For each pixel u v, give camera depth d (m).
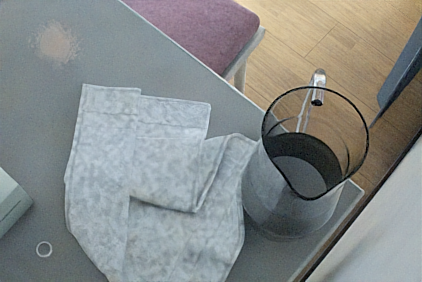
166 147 0.720
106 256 0.652
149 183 0.693
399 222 0.514
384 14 1.750
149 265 0.659
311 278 1.186
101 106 0.743
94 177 0.688
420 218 0.410
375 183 1.513
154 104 0.756
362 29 1.722
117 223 0.672
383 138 1.569
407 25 1.736
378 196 1.221
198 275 0.660
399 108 1.611
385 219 0.667
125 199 0.680
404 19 1.745
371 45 1.698
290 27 1.716
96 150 0.715
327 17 1.736
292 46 1.687
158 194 0.688
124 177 0.688
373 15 1.747
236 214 0.674
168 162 0.706
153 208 0.697
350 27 1.723
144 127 0.742
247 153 0.729
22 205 0.675
